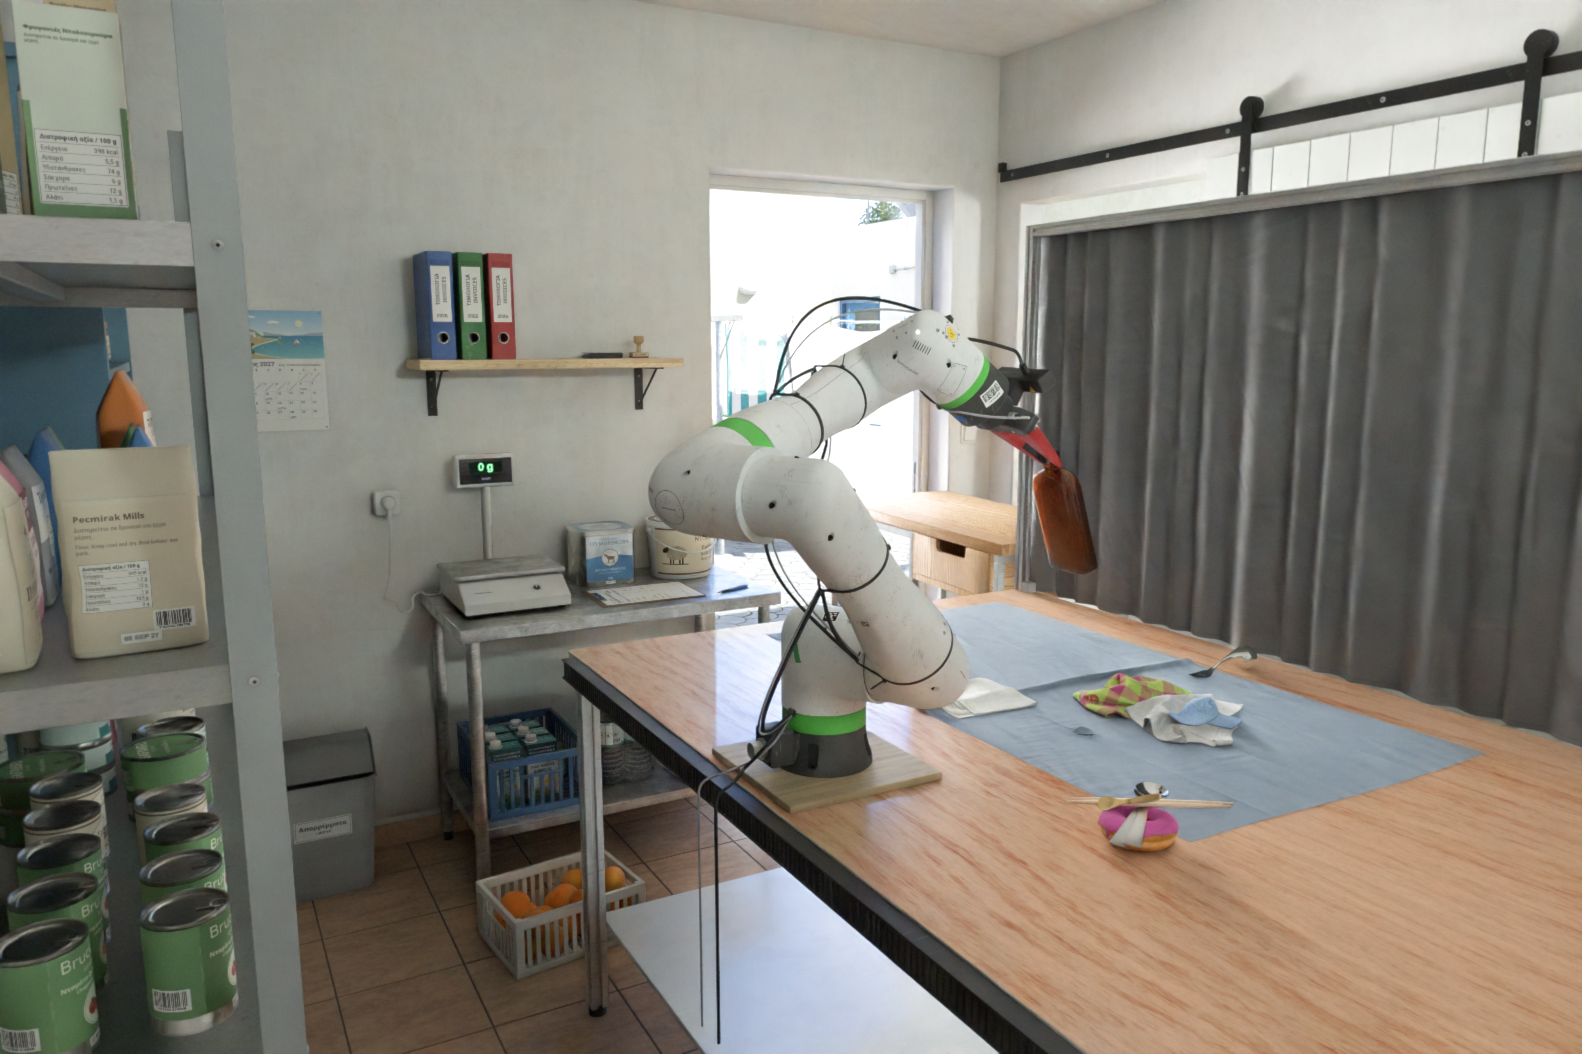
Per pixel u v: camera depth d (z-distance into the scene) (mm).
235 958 1144
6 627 899
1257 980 1186
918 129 4027
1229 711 2043
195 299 1917
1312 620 2310
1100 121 3742
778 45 3717
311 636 3269
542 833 3547
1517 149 2557
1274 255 2314
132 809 1468
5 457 1098
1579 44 2473
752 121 3711
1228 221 2414
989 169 4204
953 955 1241
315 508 3224
